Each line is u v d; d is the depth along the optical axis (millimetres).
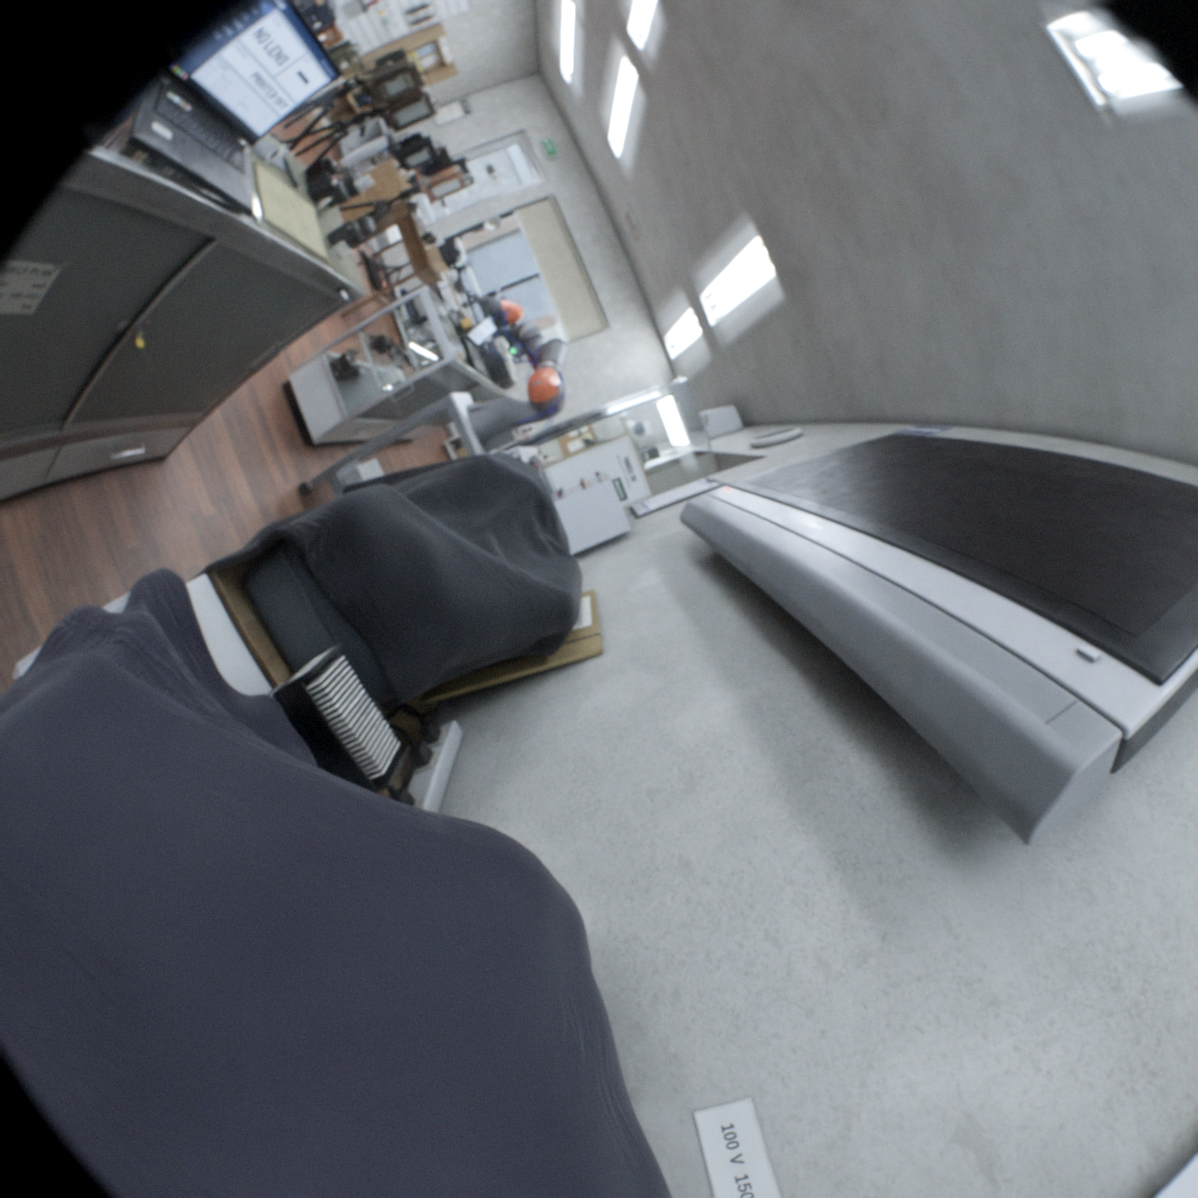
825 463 845
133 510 722
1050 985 150
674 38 877
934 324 1143
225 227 296
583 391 4539
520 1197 70
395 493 430
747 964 243
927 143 618
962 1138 107
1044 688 213
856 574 412
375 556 370
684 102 1311
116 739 108
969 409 1220
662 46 983
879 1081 154
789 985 222
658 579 881
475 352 2294
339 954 120
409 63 616
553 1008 155
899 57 393
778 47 627
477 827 218
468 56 1651
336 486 1720
